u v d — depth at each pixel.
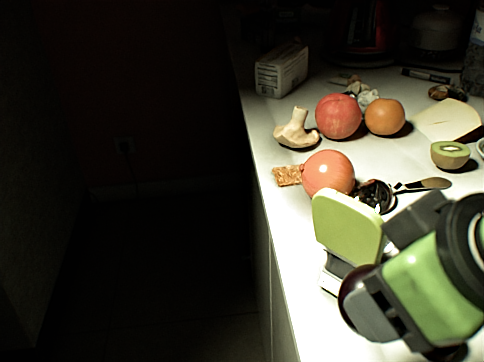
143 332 1.520
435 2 1.301
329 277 0.509
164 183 2.115
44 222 1.479
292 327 0.492
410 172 0.711
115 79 1.821
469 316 0.231
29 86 1.466
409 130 0.821
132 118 1.926
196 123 1.970
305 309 0.503
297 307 0.506
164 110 1.920
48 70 1.655
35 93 1.510
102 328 1.543
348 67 1.089
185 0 1.677
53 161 1.615
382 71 1.057
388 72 1.050
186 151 2.045
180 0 1.675
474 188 0.668
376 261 0.423
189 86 1.870
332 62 1.104
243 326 1.519
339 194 0.425
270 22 1.137
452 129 0.782
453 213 0.245
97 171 2.058
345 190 0.619
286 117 0.890
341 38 1.065
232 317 1.552
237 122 1.549
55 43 1.718
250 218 1.354
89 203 2.006
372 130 0.796
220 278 1.703
